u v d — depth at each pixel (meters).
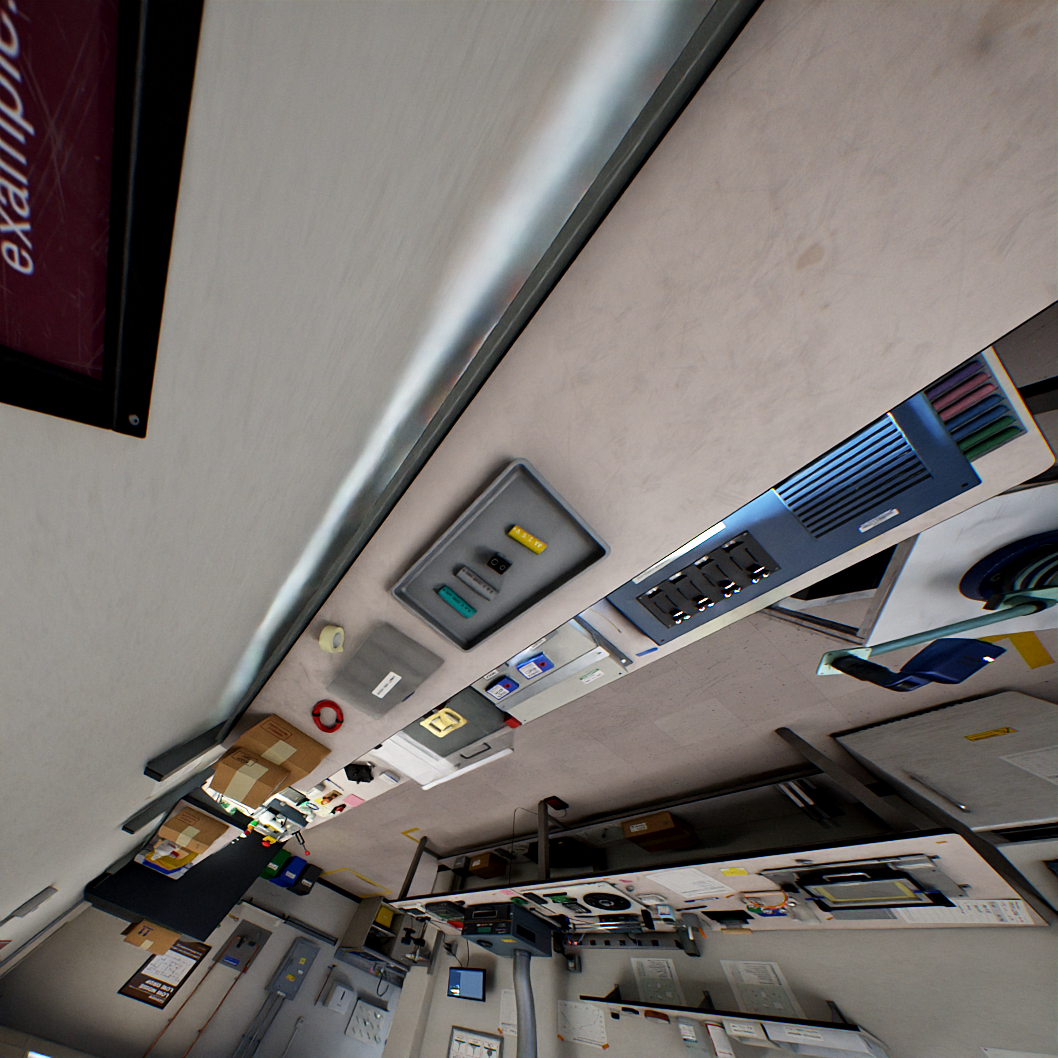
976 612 0.814
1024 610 0.632
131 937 1.991
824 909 1.346
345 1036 4.316
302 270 0.198
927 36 0.197
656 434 0.332
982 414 0.531
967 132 0.210
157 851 1.422
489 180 0.234
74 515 0.219
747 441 0.320
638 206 0.255
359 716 0.727
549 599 0.462
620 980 1.928
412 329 0.294
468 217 0.246
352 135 0.166
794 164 0.230
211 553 0.346
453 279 0.282
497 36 0.175
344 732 0.777
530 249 0.317
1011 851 1.071
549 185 0.274
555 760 2.339
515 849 2.878
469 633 0.525
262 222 0.168
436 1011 2.581
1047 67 0.194
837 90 0.212
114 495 0.227
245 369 0.221
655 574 0.717
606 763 2.236
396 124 0.174
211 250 0.163
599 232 0.267
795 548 0.631
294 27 0.130
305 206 0.175
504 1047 2.067
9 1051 2.465
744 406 0.306
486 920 2.247
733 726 1.825
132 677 0.434
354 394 0.308
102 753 0.565
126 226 0.133
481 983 2.383
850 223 0.239
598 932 2.201
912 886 1.135
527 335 0.312
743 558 0.659
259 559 0.421
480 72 0.182
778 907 1.382
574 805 2.604
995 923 1.242
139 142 0.120
